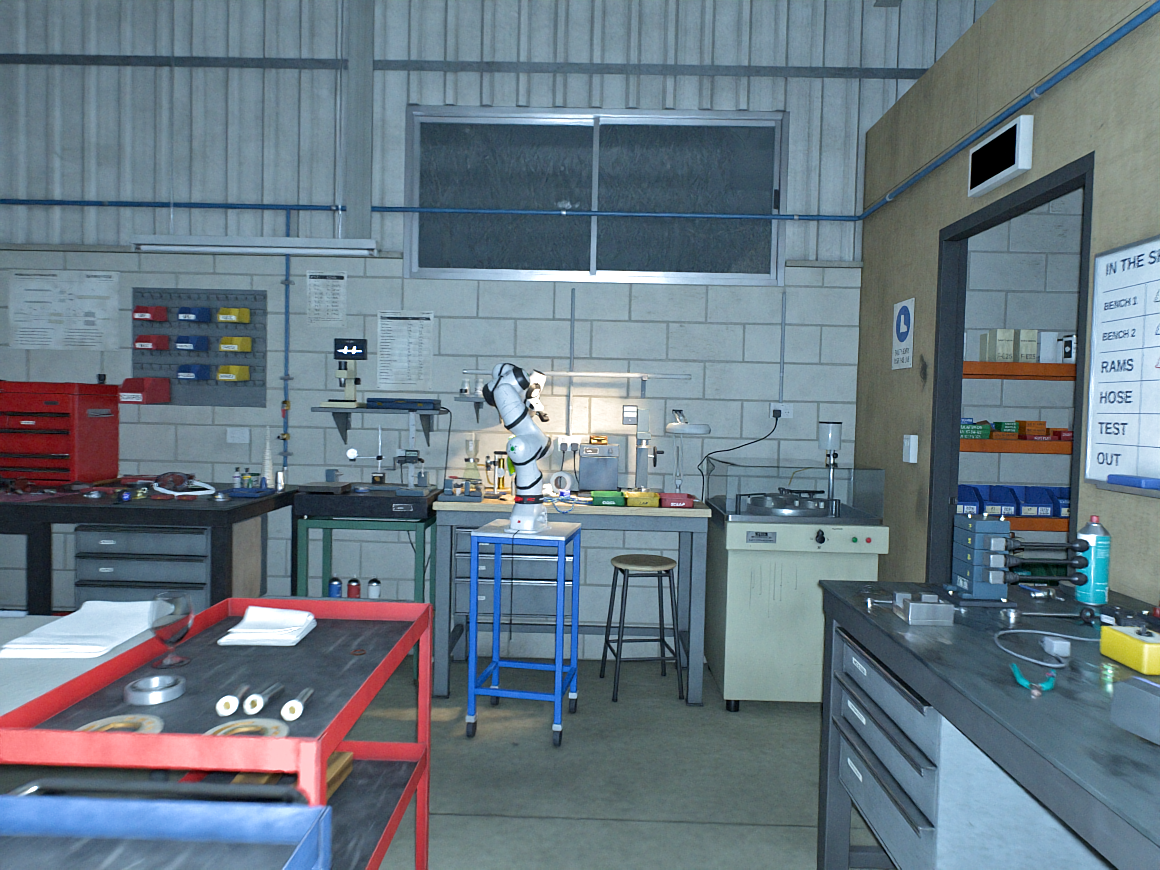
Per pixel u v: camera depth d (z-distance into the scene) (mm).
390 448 4138
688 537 4016
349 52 3945
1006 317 4055
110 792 982
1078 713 1170
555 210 4045
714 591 3785
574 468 4070
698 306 4082
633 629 4059
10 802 930
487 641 4163
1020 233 4037
